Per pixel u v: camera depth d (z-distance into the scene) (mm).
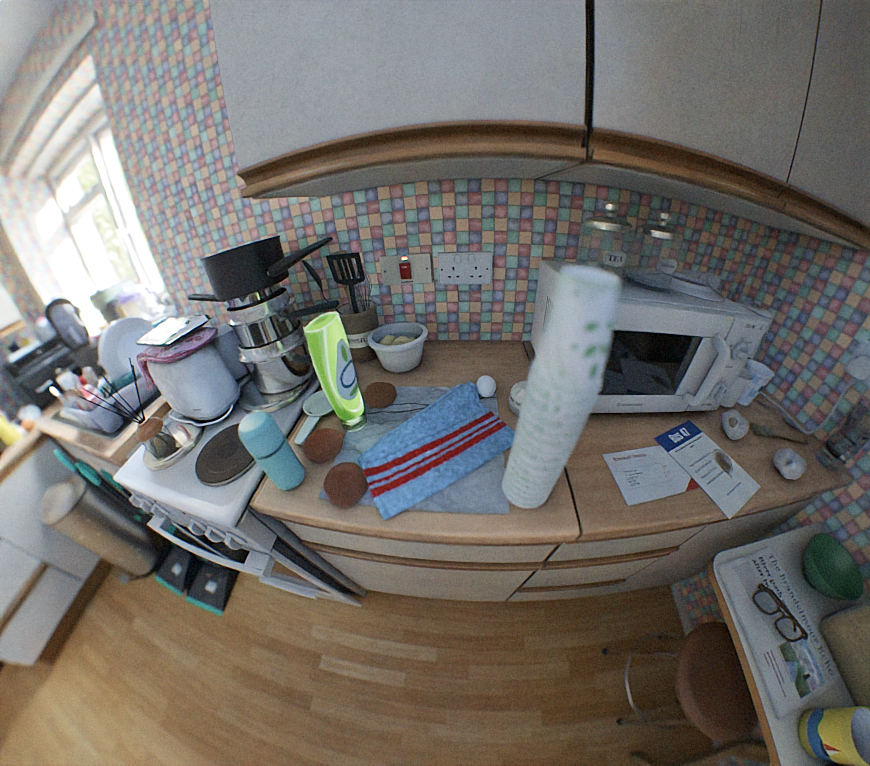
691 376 413
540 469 312
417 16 178
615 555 451
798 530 307
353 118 269
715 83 156
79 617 589
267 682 629
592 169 314
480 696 622
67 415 704
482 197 564
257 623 814
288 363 616
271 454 354
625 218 534
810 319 356
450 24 183
